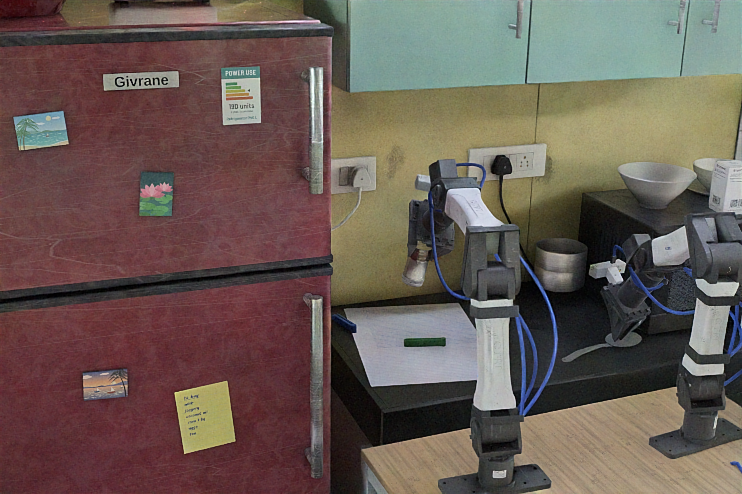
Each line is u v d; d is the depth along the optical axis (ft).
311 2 6.895
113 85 4.629
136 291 5.008
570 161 8.342
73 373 5.035
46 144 4.602
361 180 7.569
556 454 6.060
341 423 7.471
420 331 7.538
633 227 7.476
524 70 6.717
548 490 5.682
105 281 4.933
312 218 5.225
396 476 5.797
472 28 6.478
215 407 5.387
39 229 4.734
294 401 5.556
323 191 5.197
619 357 7.160
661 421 6.472
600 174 8.495
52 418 5.074
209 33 4.713
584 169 8.419
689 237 5.934
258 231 5.140
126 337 5.073
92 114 4.645
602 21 6.807
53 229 4.758
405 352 7.179
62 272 4.843
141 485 5.386
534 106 8.042
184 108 4.791
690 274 6.579
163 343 5.157
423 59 6.427
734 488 5.726
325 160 5.143
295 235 5.223
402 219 7.952
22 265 4.761
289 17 5.222
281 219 5.164
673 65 7.136
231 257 5.134
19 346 4.887
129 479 5.348
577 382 6.810
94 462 5.240
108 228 4.852
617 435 6.291
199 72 4.760
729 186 7.505
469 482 5.691
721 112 8.740
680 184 7.461
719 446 6.178
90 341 5.011
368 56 6.286
